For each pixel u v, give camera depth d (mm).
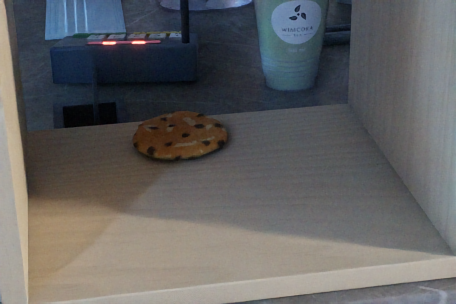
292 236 777
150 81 1091
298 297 737
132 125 959
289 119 965
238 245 766
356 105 966
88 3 1331
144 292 714
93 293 713
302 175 864
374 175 862
